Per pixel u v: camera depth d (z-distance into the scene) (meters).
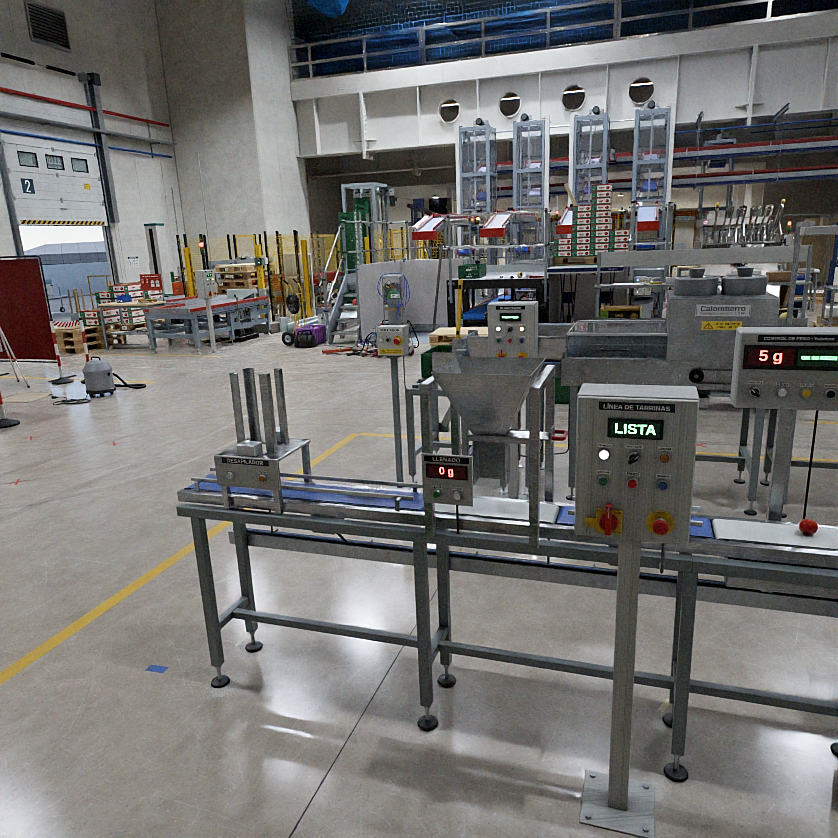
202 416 7.279
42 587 3.686
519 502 2.384
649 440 1.718
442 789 2.226
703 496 4.560
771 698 2.195
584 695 2.649
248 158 20.425
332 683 2.782
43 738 2.538
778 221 11.351
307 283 15.571
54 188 16.913
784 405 2.054
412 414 4.809
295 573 3.723
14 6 15.740
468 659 2.903
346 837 2.062
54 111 16.810
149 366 10.542
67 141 17.165
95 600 3.524
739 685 2.672
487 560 2.586
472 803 2.166
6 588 3.692
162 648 3.076
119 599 3.523
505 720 2.530
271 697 2.712
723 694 2.244
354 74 21.163
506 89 20.119
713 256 6.195
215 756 2.411
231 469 2.493
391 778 2.280
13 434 6.859
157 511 4.687
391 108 21.335
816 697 2.588
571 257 11.576
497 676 2.783
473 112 20.588
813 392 2.020
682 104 18.788
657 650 2.913
